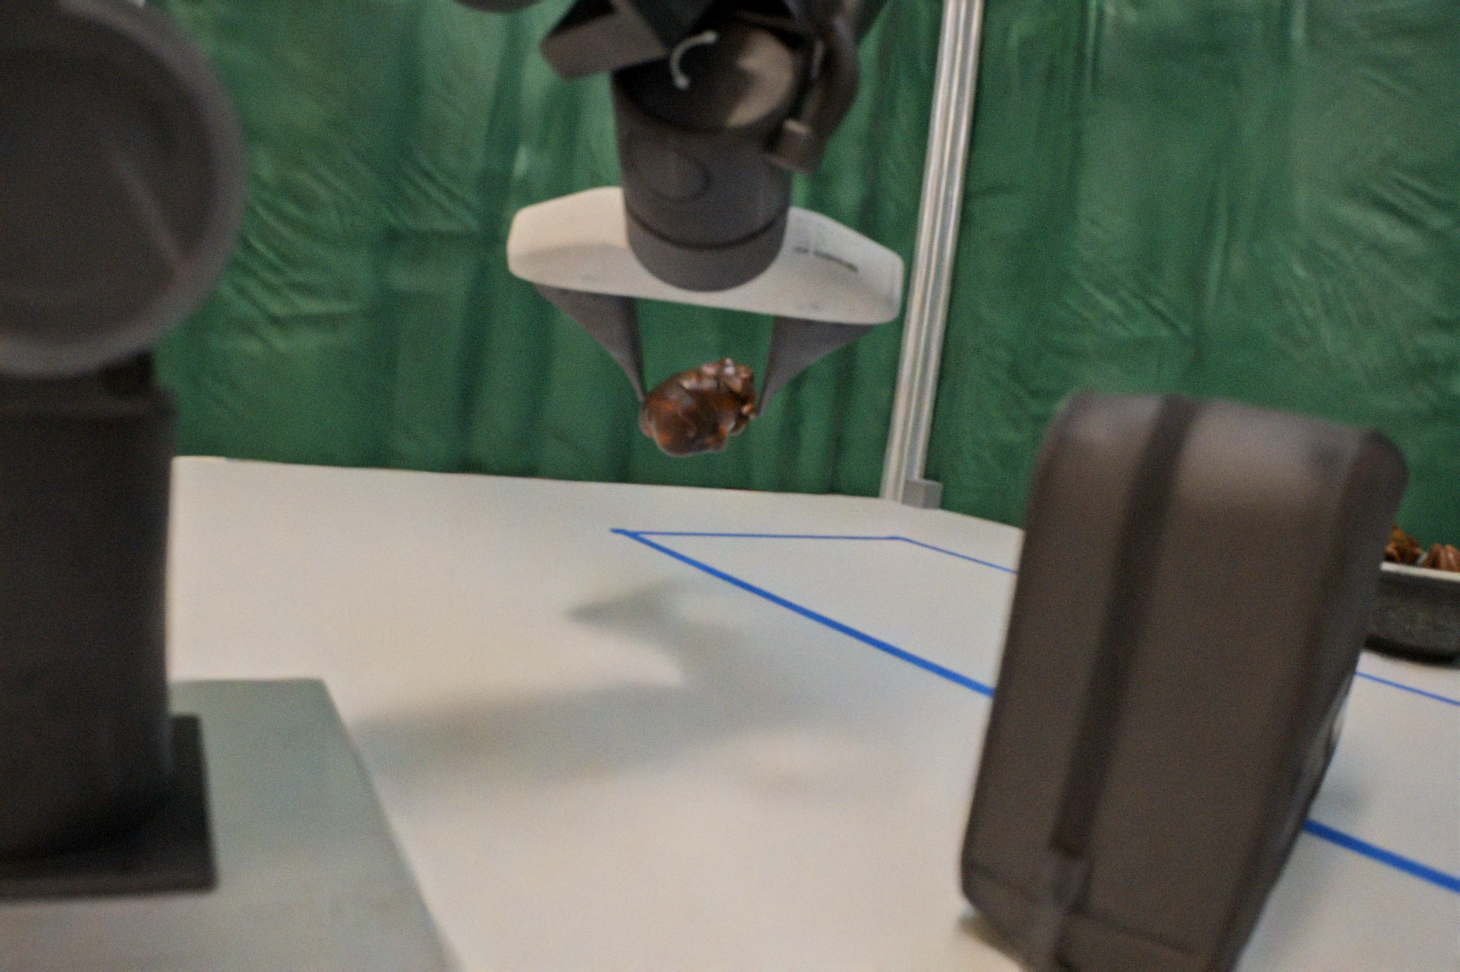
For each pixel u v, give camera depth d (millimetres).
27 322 115
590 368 964
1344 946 190
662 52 210
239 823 170
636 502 867
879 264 331
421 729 272
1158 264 933
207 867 146
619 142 256
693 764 275
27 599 129
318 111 777
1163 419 169
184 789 171
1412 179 696
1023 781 176
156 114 123
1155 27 925
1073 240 1011
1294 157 780
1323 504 142
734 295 336
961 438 1151
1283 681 144
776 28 242
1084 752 168
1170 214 919
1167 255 923
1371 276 730
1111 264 978
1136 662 161
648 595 493
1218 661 152
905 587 609
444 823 217
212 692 233
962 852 186
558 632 399
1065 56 1027
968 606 570
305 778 195
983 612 557
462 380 893
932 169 1148
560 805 236
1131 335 961
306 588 410
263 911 143
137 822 152
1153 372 939
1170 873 155
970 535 942
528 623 407
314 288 803
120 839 148
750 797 257
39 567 130
